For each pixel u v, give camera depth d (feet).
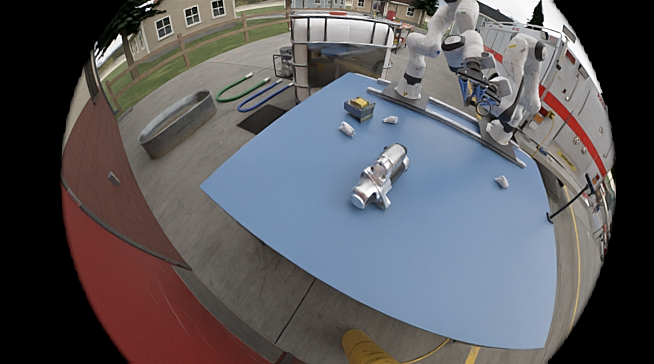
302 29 3.814
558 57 2.238
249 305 3.043
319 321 3.023
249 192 1.876
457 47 1.607
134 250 1.631
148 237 2.482
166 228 3.713
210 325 1.809
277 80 9.191
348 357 1.884
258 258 3.697
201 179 4.828
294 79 5.392
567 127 3.508
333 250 1.583
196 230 3.859
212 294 2.948
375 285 1.409
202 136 6.033
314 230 1.686
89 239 0.621
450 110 3.422
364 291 1.375
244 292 3.194
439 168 2.327
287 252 1.534
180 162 5.165
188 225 3.898
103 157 2.220
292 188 1.956
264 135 2.460
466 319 1.174
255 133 6.287
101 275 0.551
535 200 2.121
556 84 3.023
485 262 1.525
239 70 10.381
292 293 3.327
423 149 2.538
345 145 2.437
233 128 6.377
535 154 4.822
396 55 14.975
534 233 1.726
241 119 6.754
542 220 1.867
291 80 9.221
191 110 5.578
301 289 3.398
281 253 1.522
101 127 2.815
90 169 1.280
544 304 1.033
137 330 0.553
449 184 2.165
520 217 1.897
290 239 1.611
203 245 3.664
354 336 2.436
